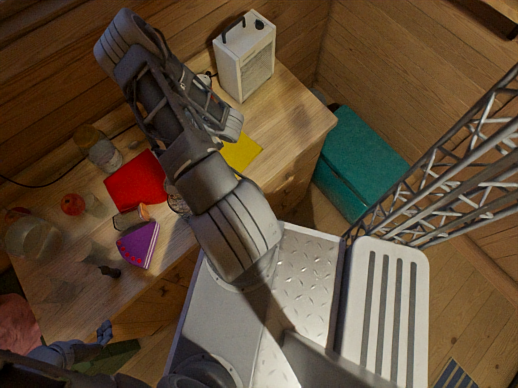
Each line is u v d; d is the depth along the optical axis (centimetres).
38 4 70.5
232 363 51.5
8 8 67.7
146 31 48.3
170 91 44.7
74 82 85.0
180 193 41.8
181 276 108.1
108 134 104.3
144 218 89.1
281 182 115.6
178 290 118.9
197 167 41.3
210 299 55.4
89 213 94.3
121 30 45.6
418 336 51.3
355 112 182.2
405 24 123.7
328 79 185.3
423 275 55.1
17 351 104.0
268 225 40.8
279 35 137.8
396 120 158.3
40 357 52.9
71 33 74.1
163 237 91.4
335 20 153.8
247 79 102.1
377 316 52.5
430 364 154.0
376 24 135.0
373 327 51.8
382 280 54.6
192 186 40.9
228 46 91.9
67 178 98.9
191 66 109.8
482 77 111.0
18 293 113.8
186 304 58.8
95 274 87.3
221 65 99.2
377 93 158.4
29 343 105.7
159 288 99.4
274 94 111.8
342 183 159.4
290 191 138.5
